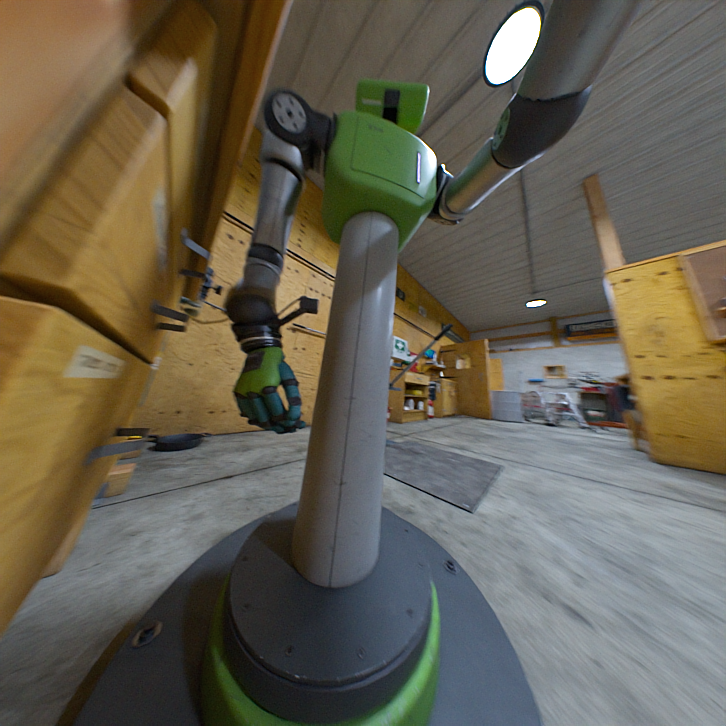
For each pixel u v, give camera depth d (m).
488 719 0.197
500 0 1.122
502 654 0.248
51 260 0.075
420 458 1.085
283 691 0.170
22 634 0.264
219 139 0.201
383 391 0.345
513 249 2.960
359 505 0.282
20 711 0.204
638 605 0.355
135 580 0.343
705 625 0.328
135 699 0.196
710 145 1.673
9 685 0.221
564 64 0.194
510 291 4.101
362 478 0.291
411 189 0.399
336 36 1.269
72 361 0.098
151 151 0.102
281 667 0.178
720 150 1.703
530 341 5.485
